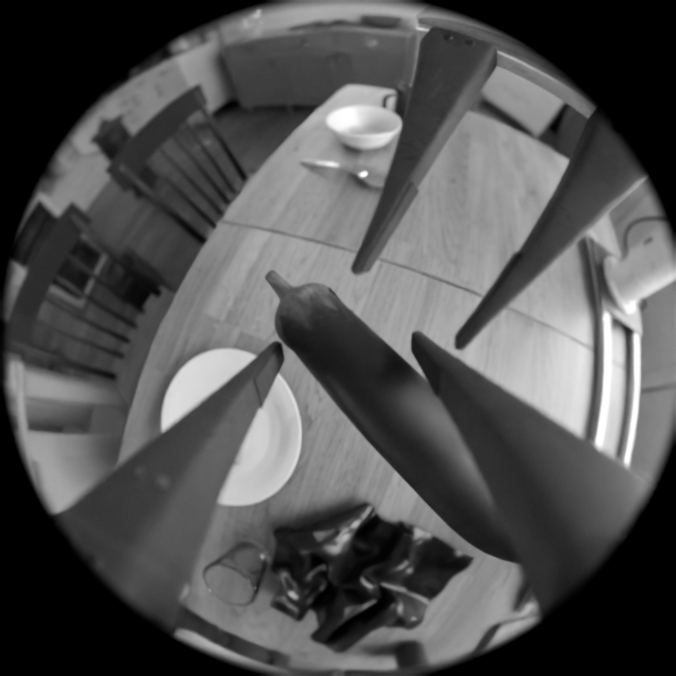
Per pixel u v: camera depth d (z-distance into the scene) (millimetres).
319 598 223
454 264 361
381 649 193
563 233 58
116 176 345
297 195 407
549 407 297
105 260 1333
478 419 55
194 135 534
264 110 1745
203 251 383
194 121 1742
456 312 340
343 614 187
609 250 376
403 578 240
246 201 410
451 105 60
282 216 394
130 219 1427
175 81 1145
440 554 242
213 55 1149
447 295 347
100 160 1975
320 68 1173
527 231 381
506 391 62
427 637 197
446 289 350
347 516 249
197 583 233
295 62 1134
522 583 214
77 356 1134
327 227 384
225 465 57
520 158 451
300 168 429
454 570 235
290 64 1156
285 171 429
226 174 1459
